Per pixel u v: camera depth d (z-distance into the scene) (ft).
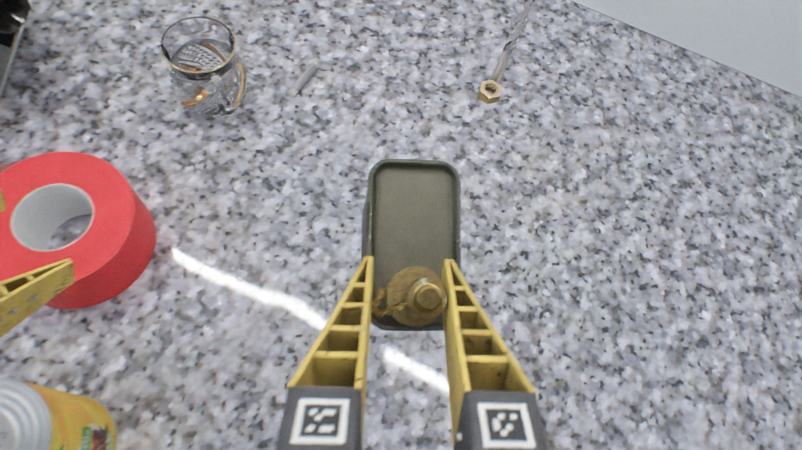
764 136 1.957
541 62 1.945
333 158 1.655
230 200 1.548
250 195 1.563
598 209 1.721
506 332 1.507
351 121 1.720
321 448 0.421
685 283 1.656
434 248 0.759
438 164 0.761
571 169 1.770
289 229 1.538
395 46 1.875
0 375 1.278
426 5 1.978
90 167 1.338
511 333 1.508
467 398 0.472
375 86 1.791
